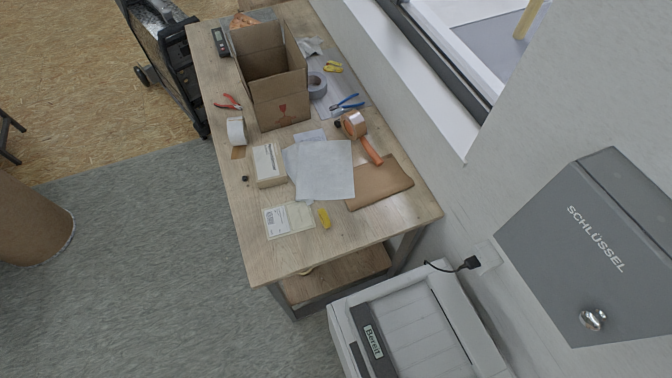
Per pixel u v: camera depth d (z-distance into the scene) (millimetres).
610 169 501
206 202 2203
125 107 2687
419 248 1467
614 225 474
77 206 2205
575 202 523
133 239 2072
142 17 1987
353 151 1279
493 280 984
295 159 1262
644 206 467
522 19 2957
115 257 2011
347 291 1850
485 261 900
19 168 2380
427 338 937
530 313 867
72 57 3041
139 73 2653
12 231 1737
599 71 512
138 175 2329
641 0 434
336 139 1313
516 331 955
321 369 1675
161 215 2157
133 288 1910
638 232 448
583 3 502
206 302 1860
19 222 1752
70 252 2033
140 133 2536
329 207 1152
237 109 1410
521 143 709
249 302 1856
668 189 474
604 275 516
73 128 2576
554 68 581
